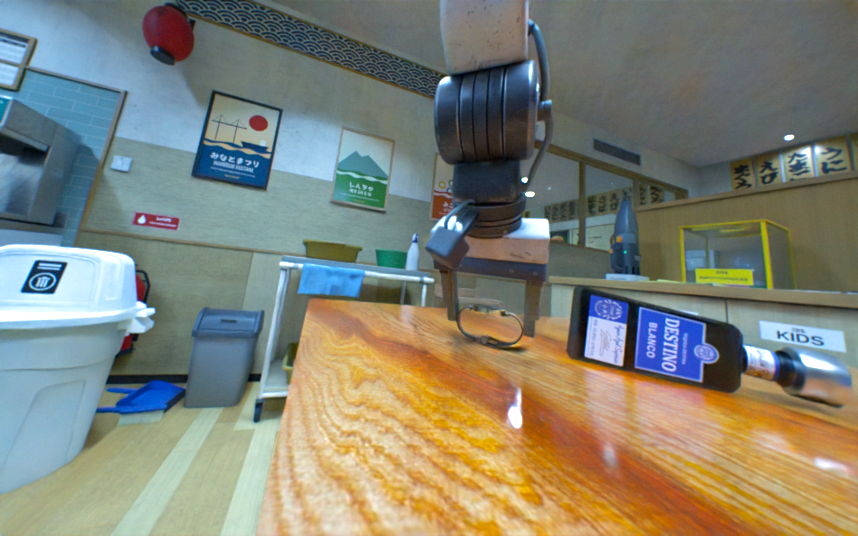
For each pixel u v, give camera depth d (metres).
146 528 0.772
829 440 0.160
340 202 2.060
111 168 1.634
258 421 1.311
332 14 2.135
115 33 1.724
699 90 2.471
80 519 0.776
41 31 1.603
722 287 0.710
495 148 0.215
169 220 1.701
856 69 2.094
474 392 0.170
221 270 1.751
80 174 1.586
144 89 1.741
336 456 0.099
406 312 0.485
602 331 0.273
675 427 0.154
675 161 3.664
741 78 2.293
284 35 2.076
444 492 0.088
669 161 3.616
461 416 0.139
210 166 1.810
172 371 1.608
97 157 1.622
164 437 1.147
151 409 1.242
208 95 1.860
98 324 0.960
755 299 0.656
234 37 1.961
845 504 0.105
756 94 2.442
